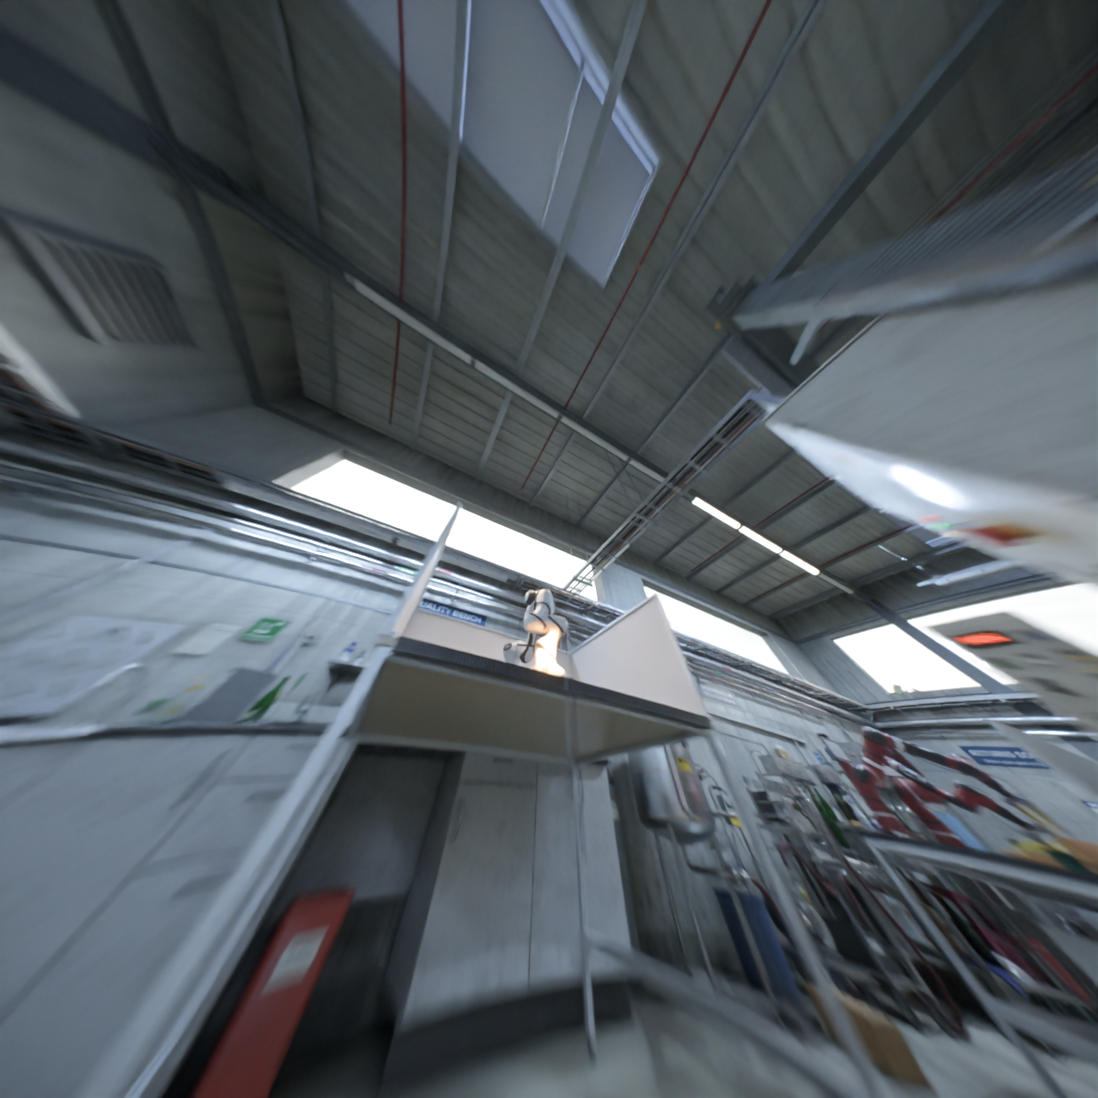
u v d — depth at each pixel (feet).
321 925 4.269
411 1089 3.931
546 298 11.696
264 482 9.060
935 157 10.285
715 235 10.906
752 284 6.787
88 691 5.726
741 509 19.600
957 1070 6.429
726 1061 4.666
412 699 3.654
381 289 11.003
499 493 18.317
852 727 20.401
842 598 25.758
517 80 9.448
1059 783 17.497
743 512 19.781
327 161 10.234
